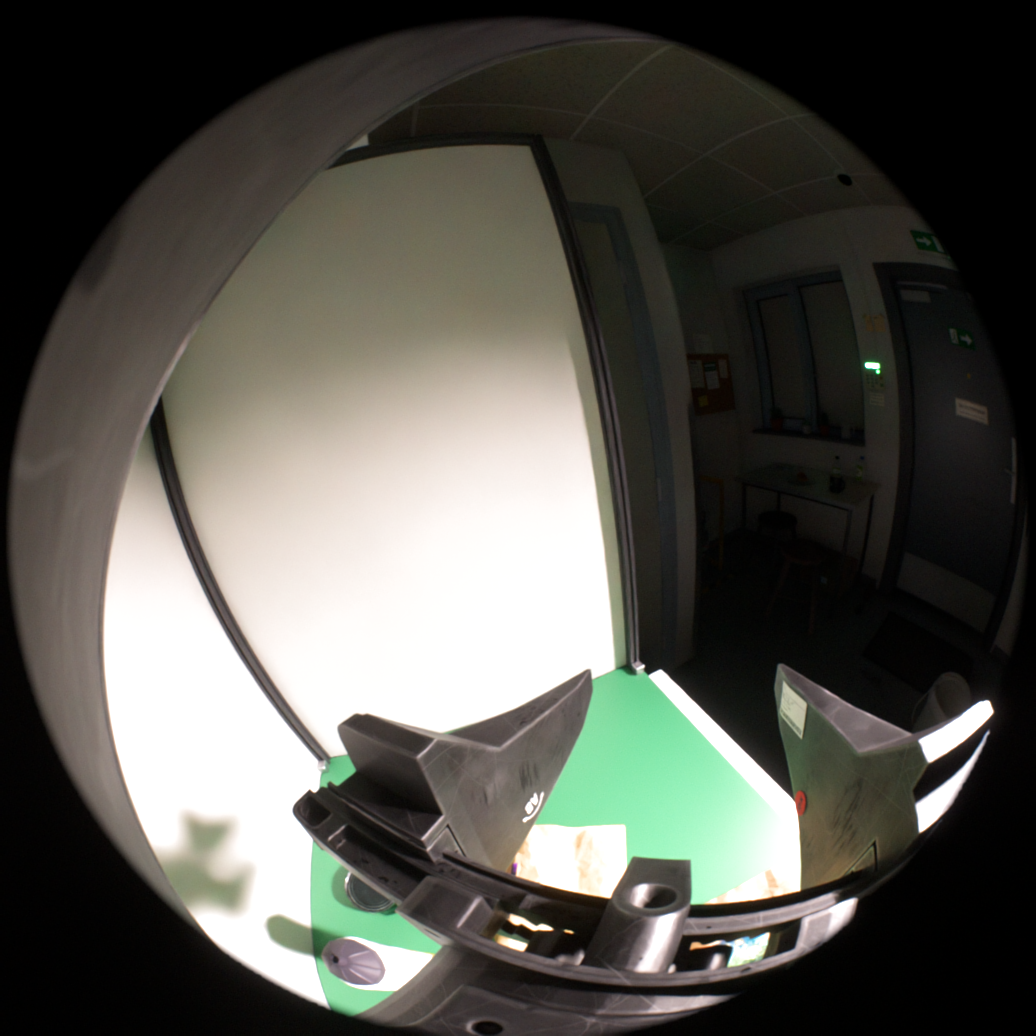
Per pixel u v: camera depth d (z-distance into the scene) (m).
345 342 0.346
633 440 1.133
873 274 0.754
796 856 0.174
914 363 0.812
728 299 1.957
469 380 0.404
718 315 2.066
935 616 0.918
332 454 0.381
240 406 0.325
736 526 2.675
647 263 0.966
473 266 0.359
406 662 0.488
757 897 0.150
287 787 0.351
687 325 2.015
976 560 0.586
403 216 0.309
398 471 0.411
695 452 1.239
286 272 0.290
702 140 0.588
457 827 0.054
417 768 0.050
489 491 0.452
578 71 0.299
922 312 0.566
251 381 0.321
